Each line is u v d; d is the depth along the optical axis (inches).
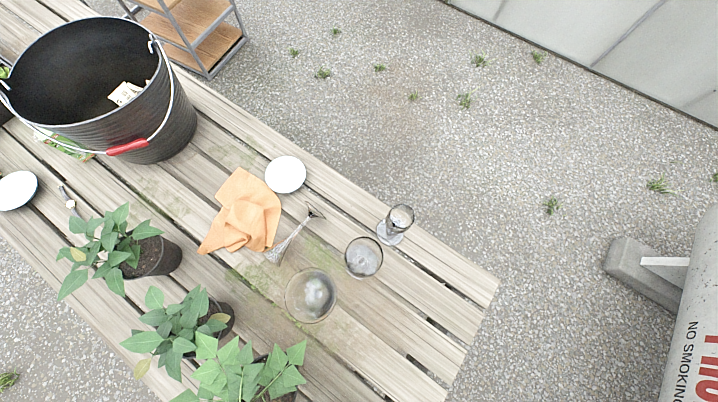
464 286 24.77
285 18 80.82
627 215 60.37
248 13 81.26
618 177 63.78
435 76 73.85
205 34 64.13
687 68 63.69
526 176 63.37
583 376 48.96
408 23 81.13
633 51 67.04
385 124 67.84
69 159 28.59
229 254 25.37
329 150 64.81
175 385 21.58
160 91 22.69
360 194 27.83
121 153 23.53
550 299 53.62
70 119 25.19
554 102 71.46
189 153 29.14
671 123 69.77
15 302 51.44
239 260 25.19
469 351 50.03
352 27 80.02
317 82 72.25
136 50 26.40
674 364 36.61
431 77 73.69
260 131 30.33
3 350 48.57
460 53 77.13
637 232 58.99
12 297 51.74
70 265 24.72
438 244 26.12
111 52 26.23
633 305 53.53
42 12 36.40
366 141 65.93
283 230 26.30
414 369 22.32
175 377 17.04
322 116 68.32
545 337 51.14
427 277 24.99
